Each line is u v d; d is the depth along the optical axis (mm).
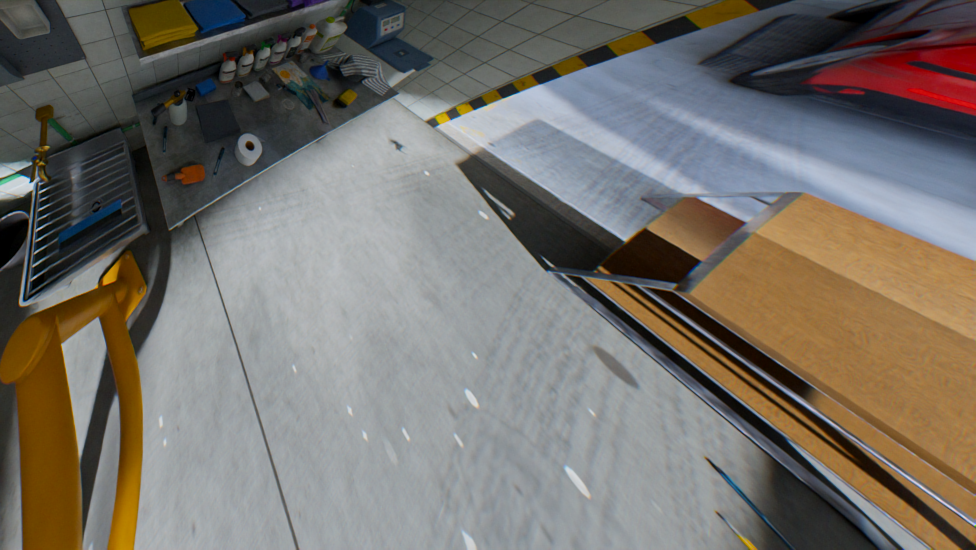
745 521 1167
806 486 1241
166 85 1218
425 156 1935
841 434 1231
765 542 1151
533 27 1529
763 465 1249
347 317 1307
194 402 1124
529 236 1633
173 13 804
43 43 803
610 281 1415
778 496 1214
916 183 2129
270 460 1065
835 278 1325
